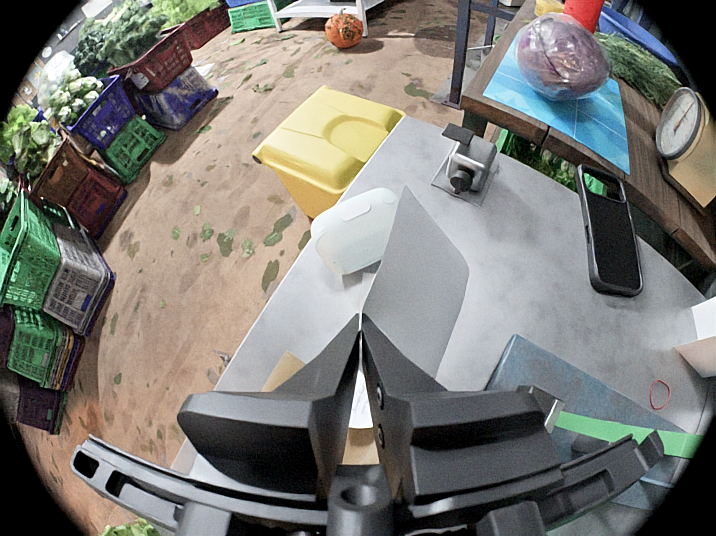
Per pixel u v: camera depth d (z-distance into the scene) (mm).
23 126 647
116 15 1730
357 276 279
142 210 1431
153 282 1231
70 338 1056
